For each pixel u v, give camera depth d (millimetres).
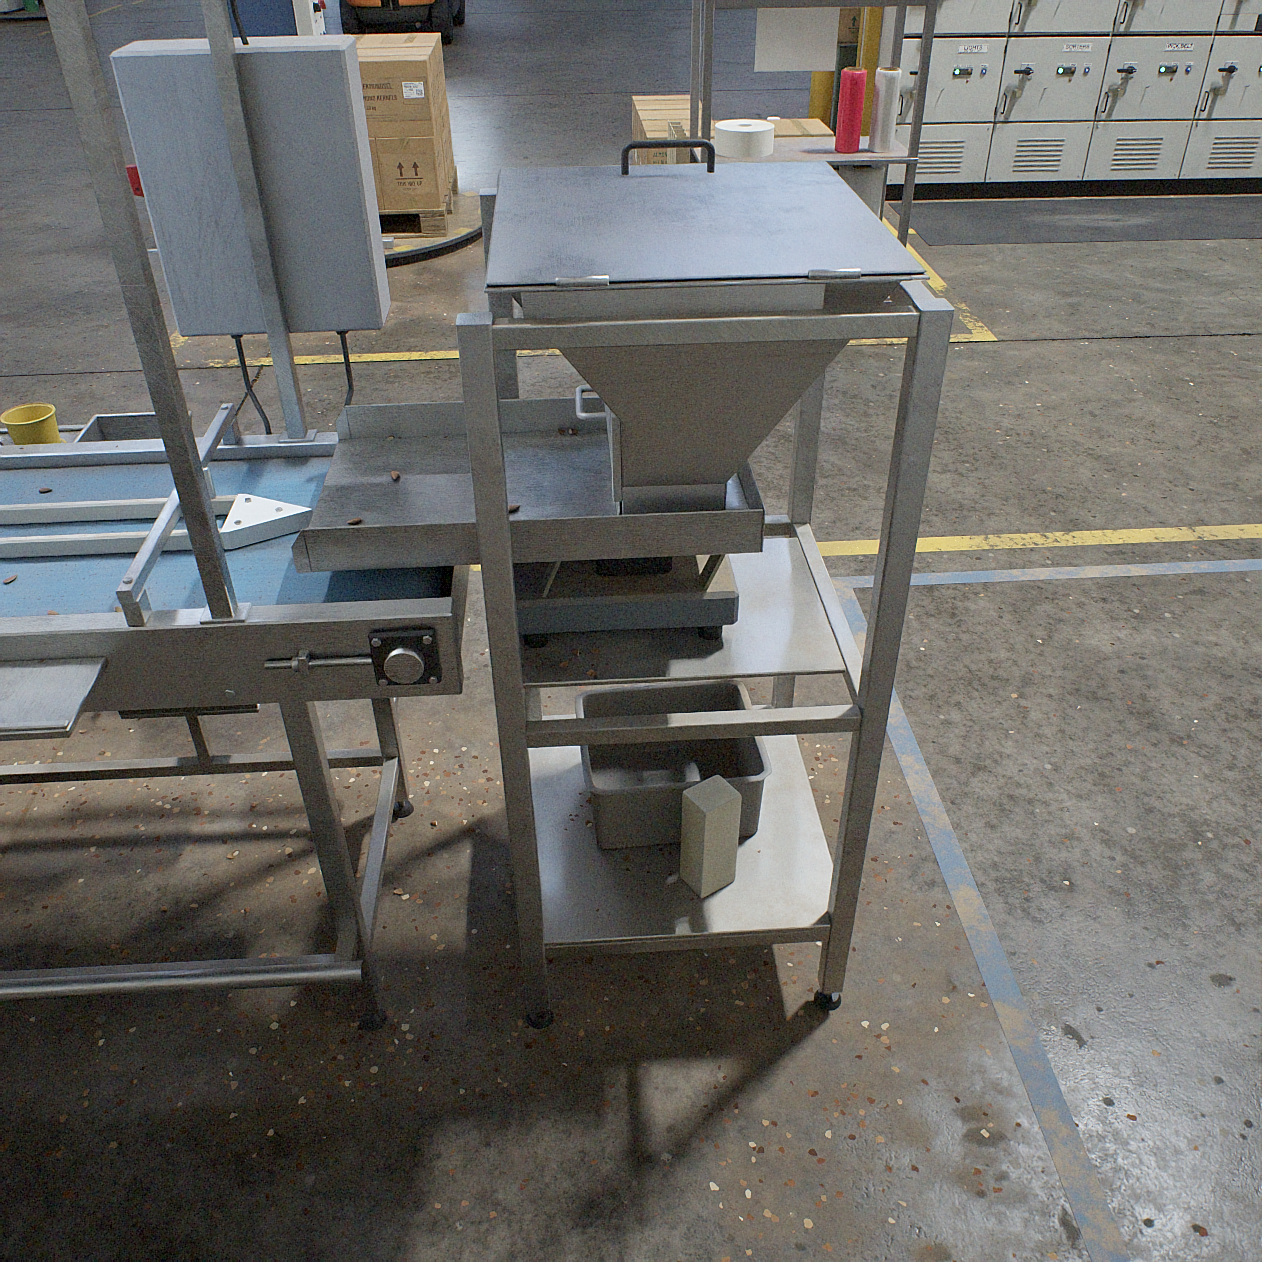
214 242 1746
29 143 8255
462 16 13342
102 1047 1974
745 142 4396
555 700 2769
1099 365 4507
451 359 4615
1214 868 2294
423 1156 1805
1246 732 2644
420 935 2175
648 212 1488
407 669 1494
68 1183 1769
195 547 1404
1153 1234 1688
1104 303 5115
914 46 6090
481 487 1362
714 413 1434
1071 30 6091
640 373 1376
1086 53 6164
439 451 1814
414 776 2548
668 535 1541
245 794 2504
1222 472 3735
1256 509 3527
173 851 2362
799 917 1916
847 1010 2026
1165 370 4461
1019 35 6440
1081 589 3157
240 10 4403
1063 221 6217
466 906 2234
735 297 1273
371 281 1799
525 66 10852
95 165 1135
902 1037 1978
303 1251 1682
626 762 2240
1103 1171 1771
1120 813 2428
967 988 2061
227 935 2178
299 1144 1823
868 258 1315
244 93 1625
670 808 1999
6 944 2162
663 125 5897
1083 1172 1769
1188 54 6199
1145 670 2846
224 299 1799
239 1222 1718
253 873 2310
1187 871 2289
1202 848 2340
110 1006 2044
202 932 2184
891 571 1475
